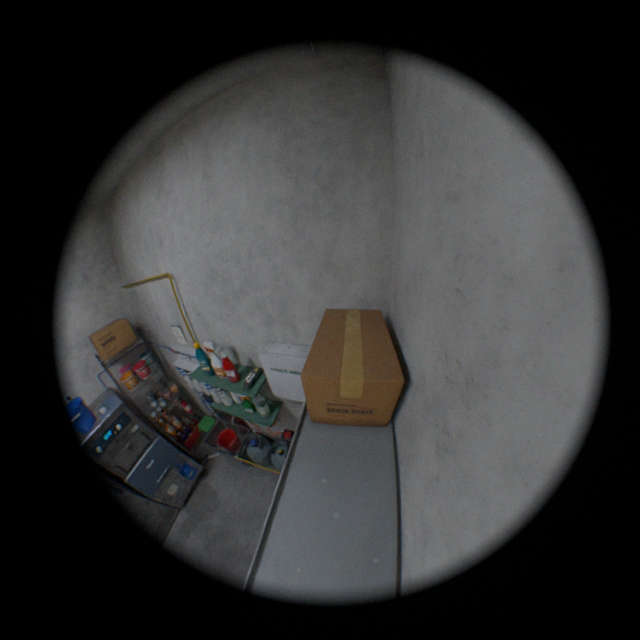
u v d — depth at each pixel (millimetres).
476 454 99
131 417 749
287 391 898
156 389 1376
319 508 222
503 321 100
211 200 555
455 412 154
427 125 154
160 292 887
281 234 608
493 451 81
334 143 409
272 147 431
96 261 638
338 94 295
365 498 237
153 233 661
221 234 634
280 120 368
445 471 136
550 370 51
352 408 360
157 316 1031
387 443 350
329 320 546
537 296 64
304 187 507
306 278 686
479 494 73
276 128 387
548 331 55
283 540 159
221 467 1431
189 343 1083
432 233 236
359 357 372
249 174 492
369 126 356
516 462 55
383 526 180
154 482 672
